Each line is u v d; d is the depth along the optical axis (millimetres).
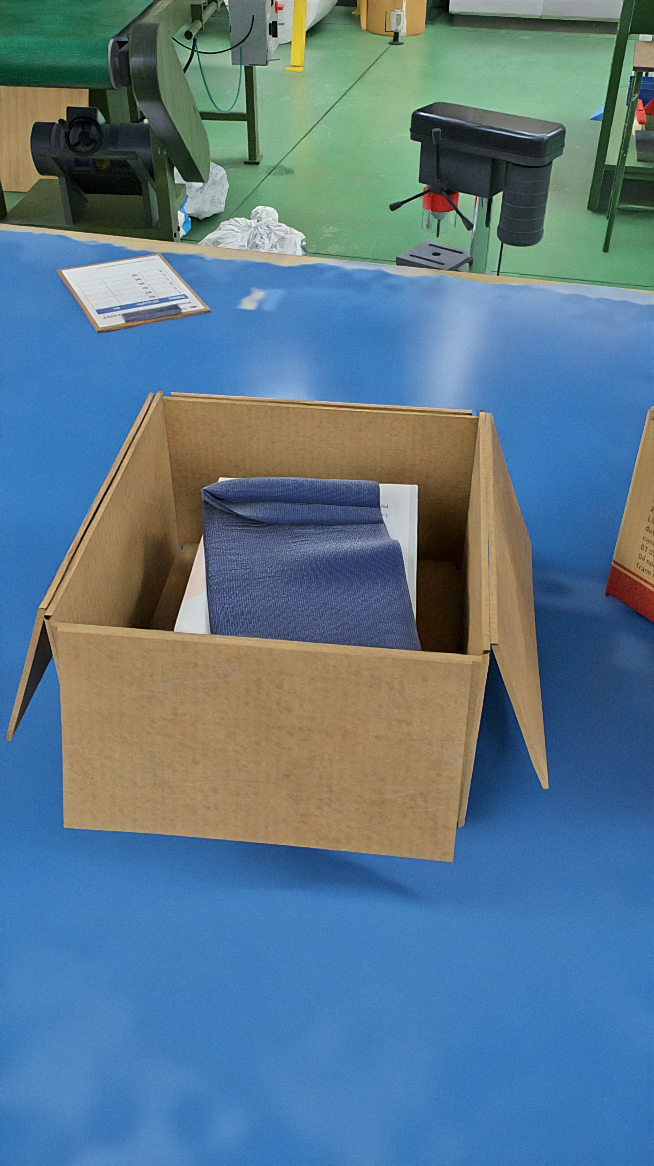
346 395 1193
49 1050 584
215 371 1239
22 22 2416
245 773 638
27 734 773
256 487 800
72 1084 570
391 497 835
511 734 776
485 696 807
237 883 671
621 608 893
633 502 834
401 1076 574
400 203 2788
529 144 2519
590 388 1209
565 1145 546
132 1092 566
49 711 792
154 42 2232
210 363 1255
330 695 615
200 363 1255
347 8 7038
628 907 659
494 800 726
